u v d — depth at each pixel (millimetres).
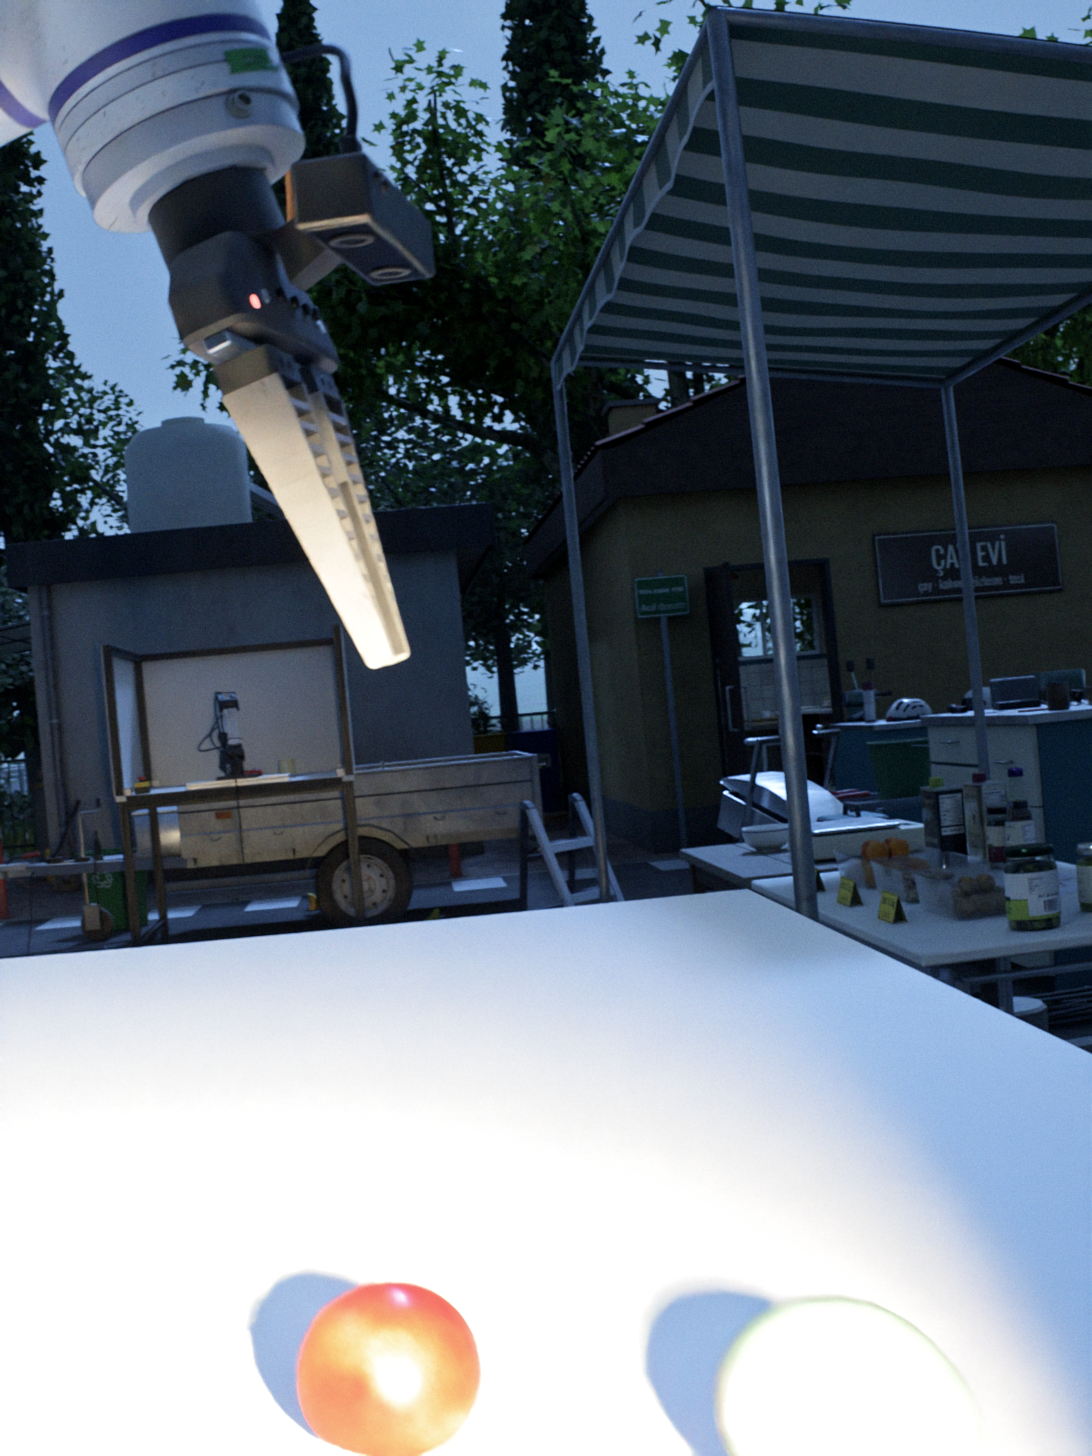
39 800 15262
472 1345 478
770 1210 682
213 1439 494
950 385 4666
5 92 654
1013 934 2541
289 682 8817
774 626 2280
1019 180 2863
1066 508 12562
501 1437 482
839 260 3401
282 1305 616
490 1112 905
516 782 9239
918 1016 1050
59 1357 573
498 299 20257
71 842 13470
